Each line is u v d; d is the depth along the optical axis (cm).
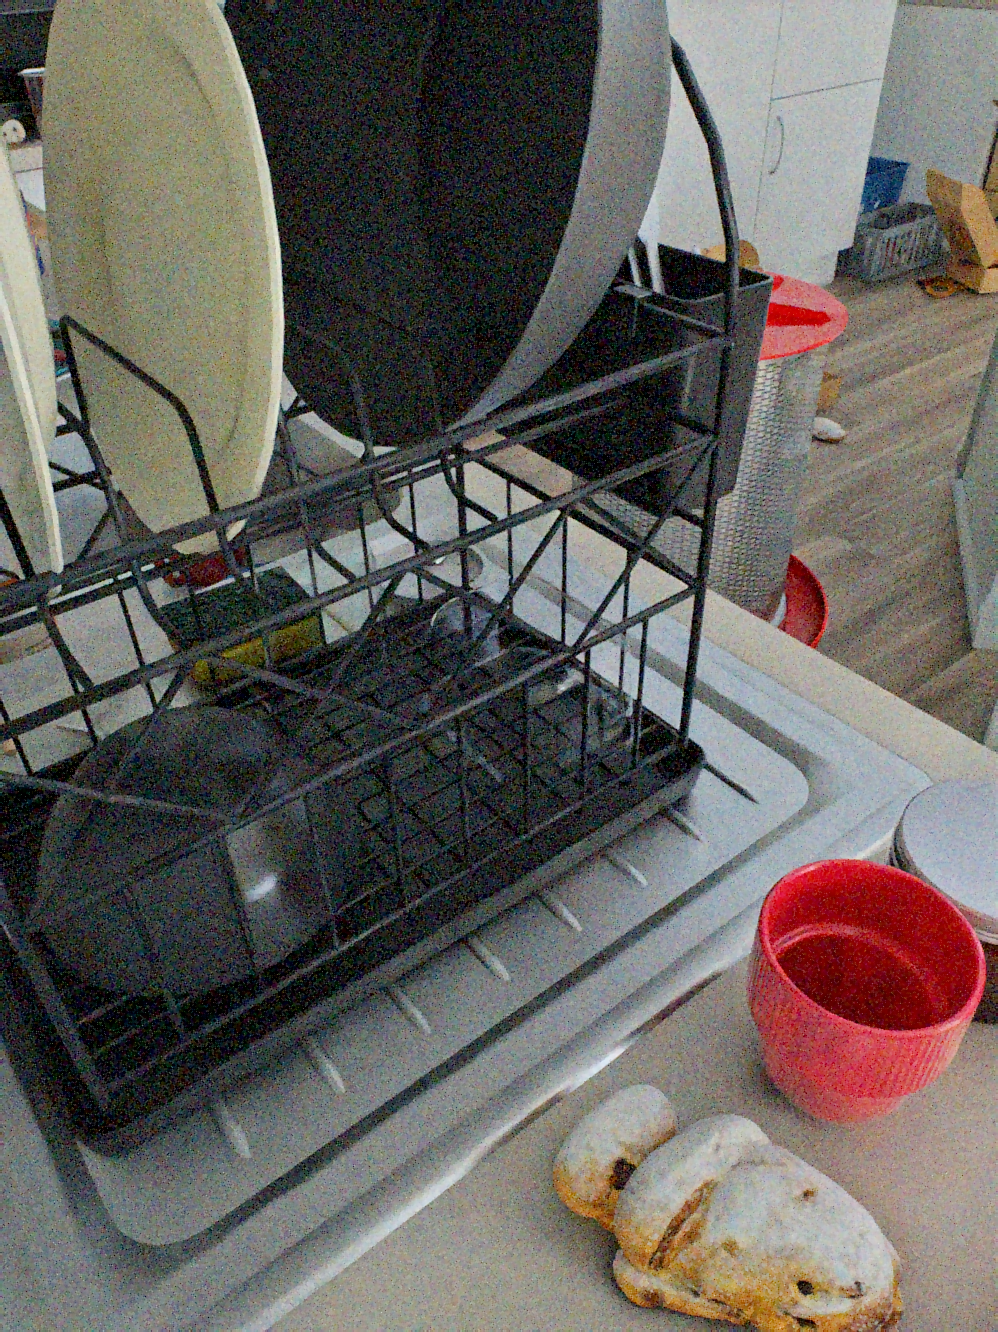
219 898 41.8
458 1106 41.6
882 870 39.7
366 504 90.4
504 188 44.2
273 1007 45.7
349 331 48.6
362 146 48.6
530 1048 43.6
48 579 27.7
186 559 36.3
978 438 252.5
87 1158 41.0
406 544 75.1
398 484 40.5
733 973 46.5
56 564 27.2
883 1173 39.2
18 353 21.4
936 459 280.9
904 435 293.3
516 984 46.8
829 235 378.5
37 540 29.9
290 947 43.8
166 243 35.9
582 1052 43.2
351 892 50.8
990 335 353.1
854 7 330.0
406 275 49.0
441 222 48.0
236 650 64.2
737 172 333.6
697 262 48.5
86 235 39.8
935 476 273.2
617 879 51.6
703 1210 34.2
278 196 48.7
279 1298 36.0
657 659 65.2
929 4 394.8
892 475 274.4
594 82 29.1
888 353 342.9
